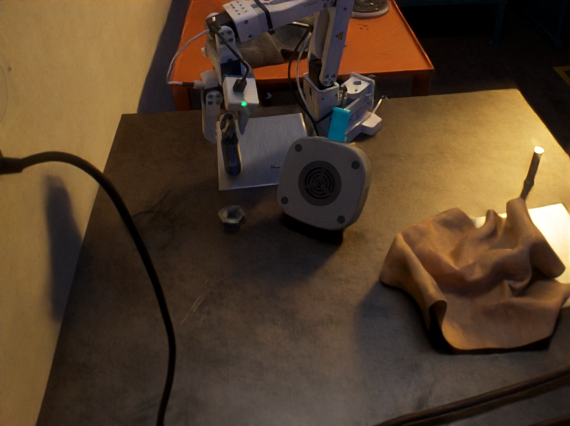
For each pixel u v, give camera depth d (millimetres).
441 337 488
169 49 1303
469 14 3053
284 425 399
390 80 2442
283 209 623
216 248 592
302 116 838
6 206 404
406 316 513
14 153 435
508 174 716
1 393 332
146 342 468
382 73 972
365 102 795
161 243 592
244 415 406
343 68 995
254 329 495
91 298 508
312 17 1095
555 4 2697
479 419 401
